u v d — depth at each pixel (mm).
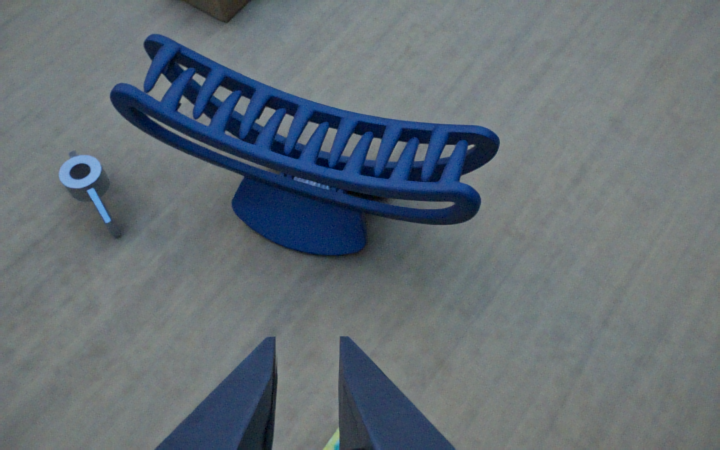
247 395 102
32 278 236
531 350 218
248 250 239
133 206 248
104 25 291
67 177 234
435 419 209
